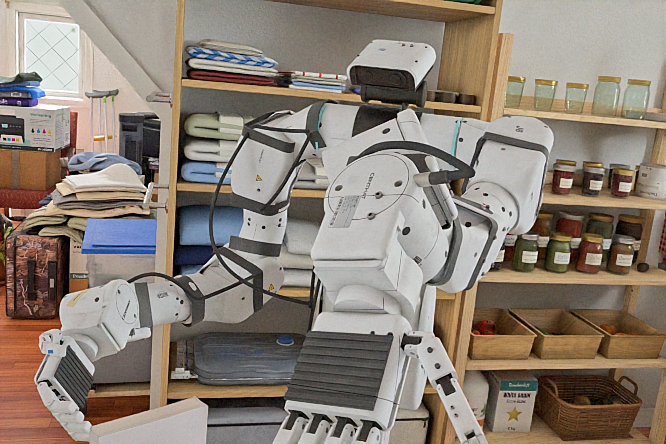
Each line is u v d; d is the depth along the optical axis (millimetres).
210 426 1946
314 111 1140
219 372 1933
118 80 5210
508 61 1944
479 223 811
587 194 2186
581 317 2445
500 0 1831
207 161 1817
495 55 1961
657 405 2402
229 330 2280
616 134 2444
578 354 2278
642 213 2525
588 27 2323
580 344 2266
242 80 1749
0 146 4197
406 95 1098
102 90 5200
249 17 2061
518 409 2379
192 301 1159
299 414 468
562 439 2371
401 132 628
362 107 1135
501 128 1024
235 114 1945
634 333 2430
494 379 2390
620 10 2335
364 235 483
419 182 500
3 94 4166
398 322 474
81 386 918
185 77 1963
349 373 457
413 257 527
